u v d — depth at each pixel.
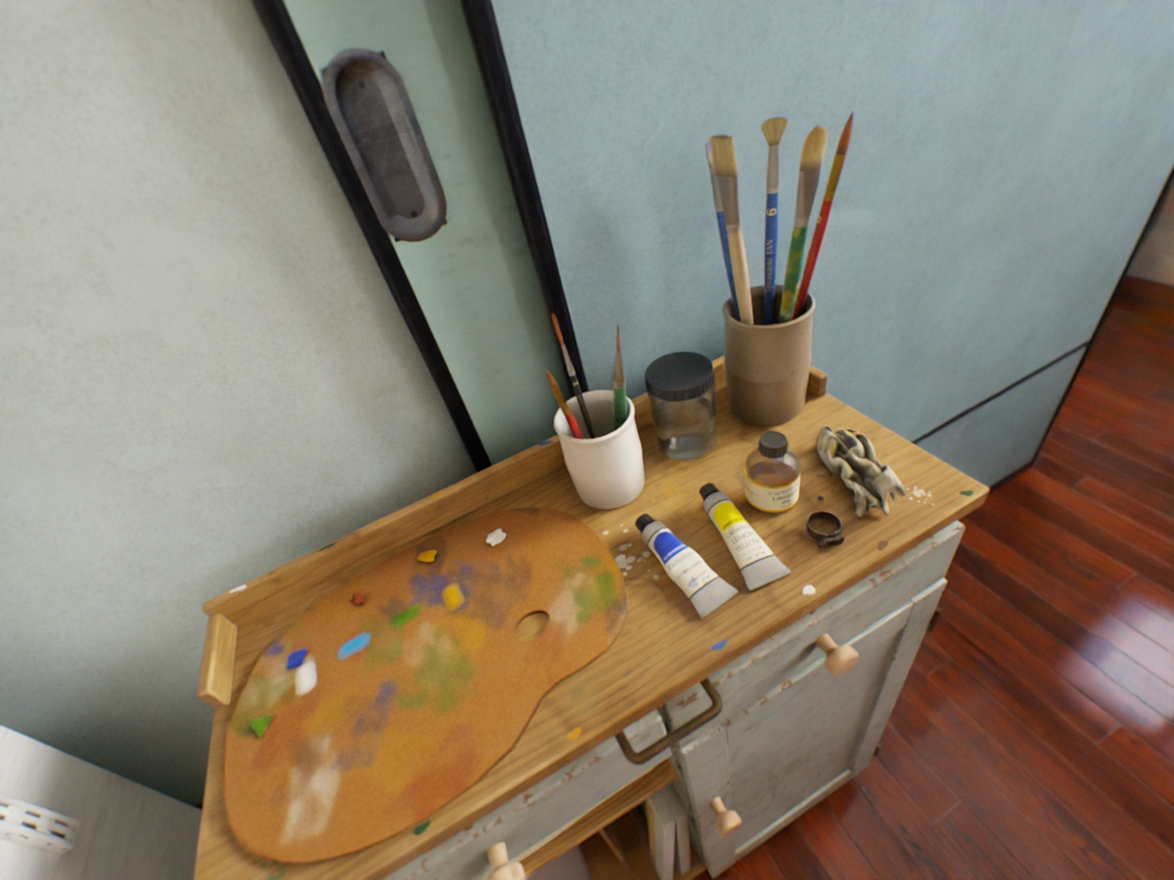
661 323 0.599
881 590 0.480
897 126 0.597
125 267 0.417
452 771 0.375
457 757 0.382
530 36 0.401
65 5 0.336
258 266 0.455
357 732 0.412
